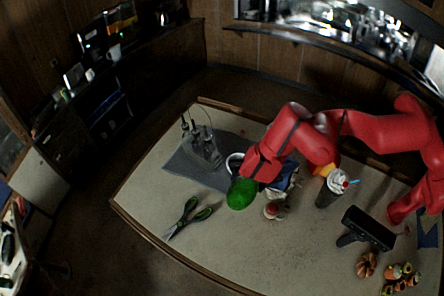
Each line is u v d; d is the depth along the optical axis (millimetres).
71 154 1218
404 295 350
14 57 489
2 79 445
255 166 482
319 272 518
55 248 1020
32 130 824
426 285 328
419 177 1498
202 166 802
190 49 2308
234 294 1036
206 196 723
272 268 547
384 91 1733
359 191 705
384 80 1636
